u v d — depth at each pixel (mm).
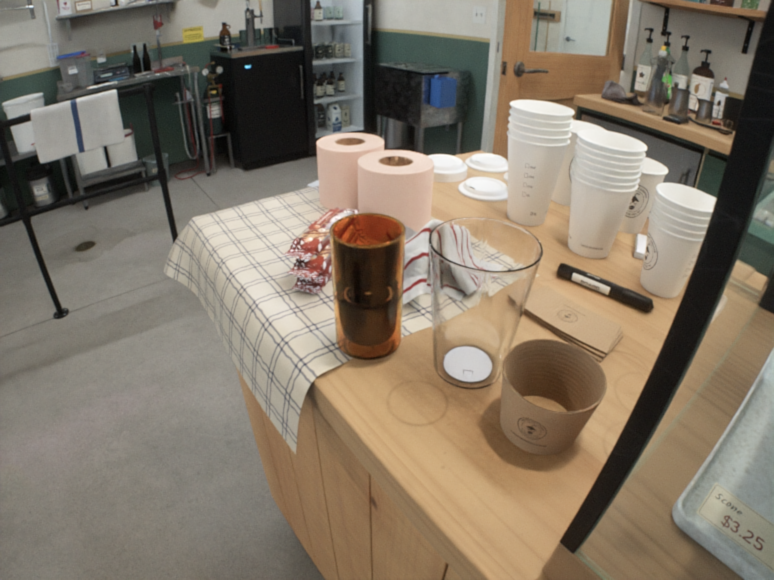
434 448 358
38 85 2786
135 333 1864
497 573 268
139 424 1453
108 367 1678
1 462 1239
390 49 3594
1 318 1907
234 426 1476
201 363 1727
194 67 3018
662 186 521
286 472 831
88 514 1138
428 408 394
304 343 457
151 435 1418
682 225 476
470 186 795
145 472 1292
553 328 478
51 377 1603
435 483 330
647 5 1861
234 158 3625
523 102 662
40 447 1315
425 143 3639
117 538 1089
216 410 1531
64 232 2701
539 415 320
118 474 1273
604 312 512
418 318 499
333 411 402
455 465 344
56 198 3048
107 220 2836
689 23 1730
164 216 2866
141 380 1631
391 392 409
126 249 2494
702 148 1450
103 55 2989
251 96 3276
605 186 547
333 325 487
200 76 3552
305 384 423
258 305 513
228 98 3338
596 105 1726
